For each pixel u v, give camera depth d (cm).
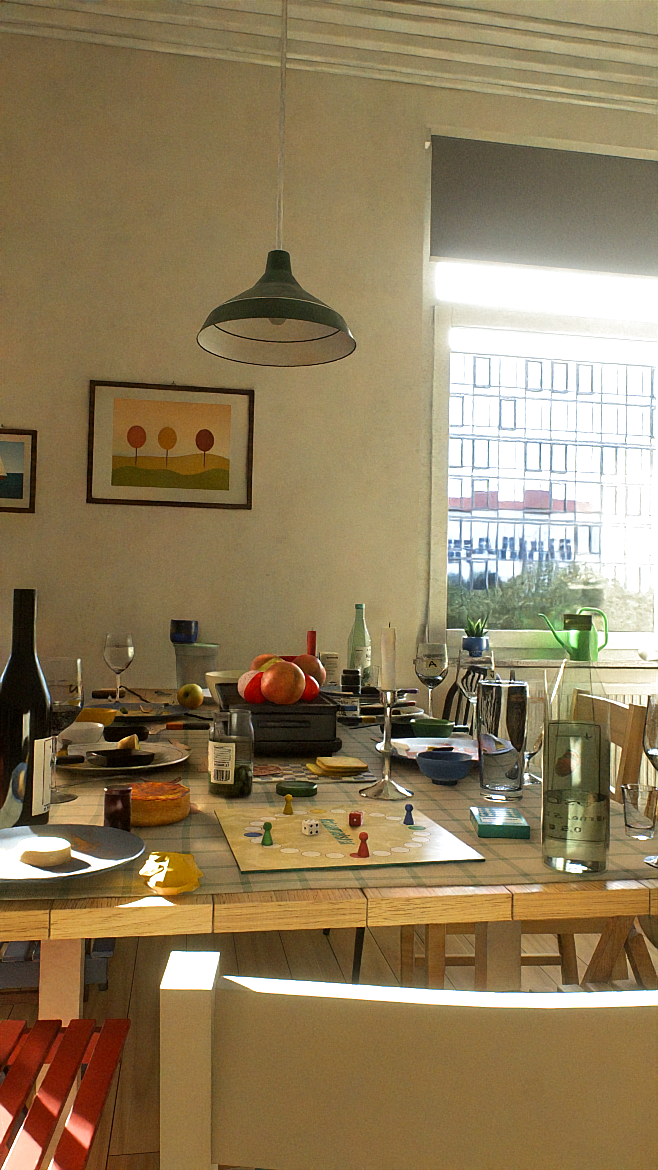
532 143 352.3
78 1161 90.2
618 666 342.4
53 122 315.6
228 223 325.3
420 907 85.3
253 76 328.4
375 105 336.1
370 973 243.3
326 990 45.3
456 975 243.3
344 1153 44.2
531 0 319.1
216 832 107.1
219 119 325.8
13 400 310.6
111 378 316.6
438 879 90.3
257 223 327.1
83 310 315.6
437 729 178.3
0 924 78.7
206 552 320.6
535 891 87.6
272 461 325.6
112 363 316.8
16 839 98.0
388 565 332.0
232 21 319.0
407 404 335.0
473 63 338.7
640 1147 44.1
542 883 90.3
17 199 312.7
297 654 325.3
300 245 329.7
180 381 320.7
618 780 180.4
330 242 331.7
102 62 319.1
